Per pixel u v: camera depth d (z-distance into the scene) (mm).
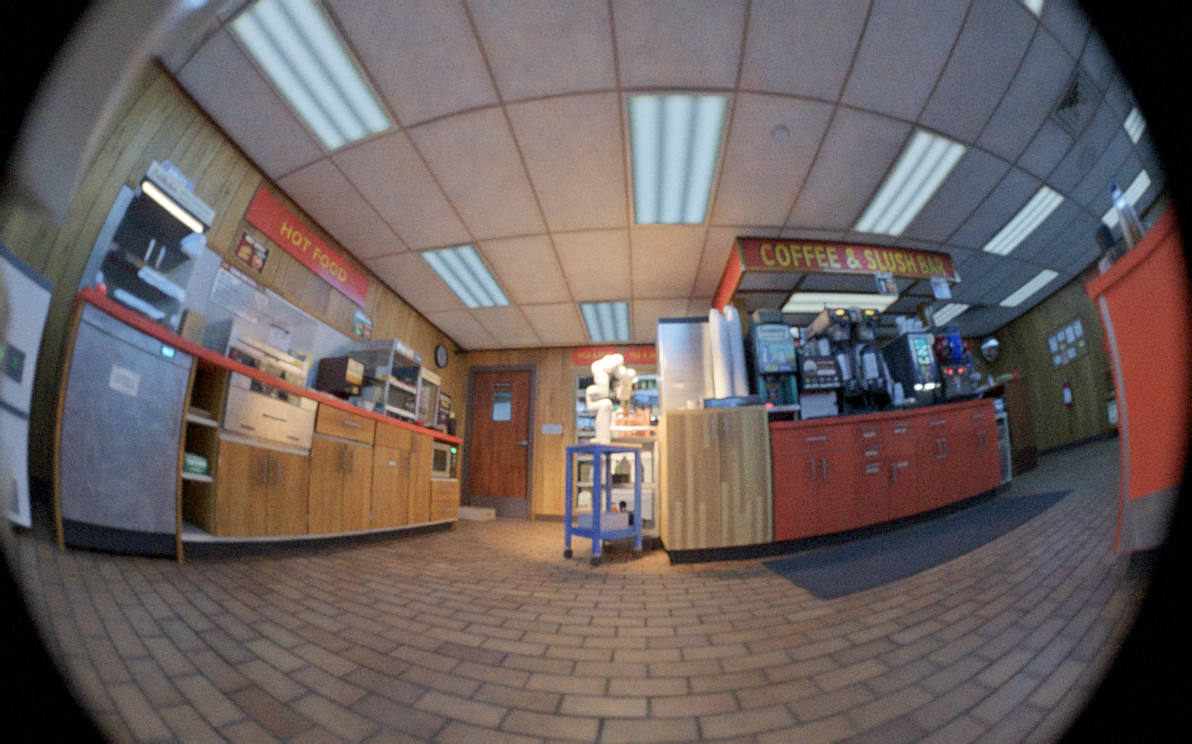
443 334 4789
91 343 472
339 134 1702
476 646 924
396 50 1273
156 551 646
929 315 2849
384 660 717
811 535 2007
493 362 5363
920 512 1939
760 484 2166
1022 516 1024
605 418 2603
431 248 2982
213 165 1368
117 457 560
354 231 2661
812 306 3224
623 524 2383
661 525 2689
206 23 166
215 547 986
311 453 1676
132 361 675
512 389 5281
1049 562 443
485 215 2618
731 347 2796
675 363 3092
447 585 1541
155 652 237
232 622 580
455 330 4757
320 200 2241
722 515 2146
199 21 154
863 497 2012
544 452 4886
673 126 1822
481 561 2134
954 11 573
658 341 3355
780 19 1080
